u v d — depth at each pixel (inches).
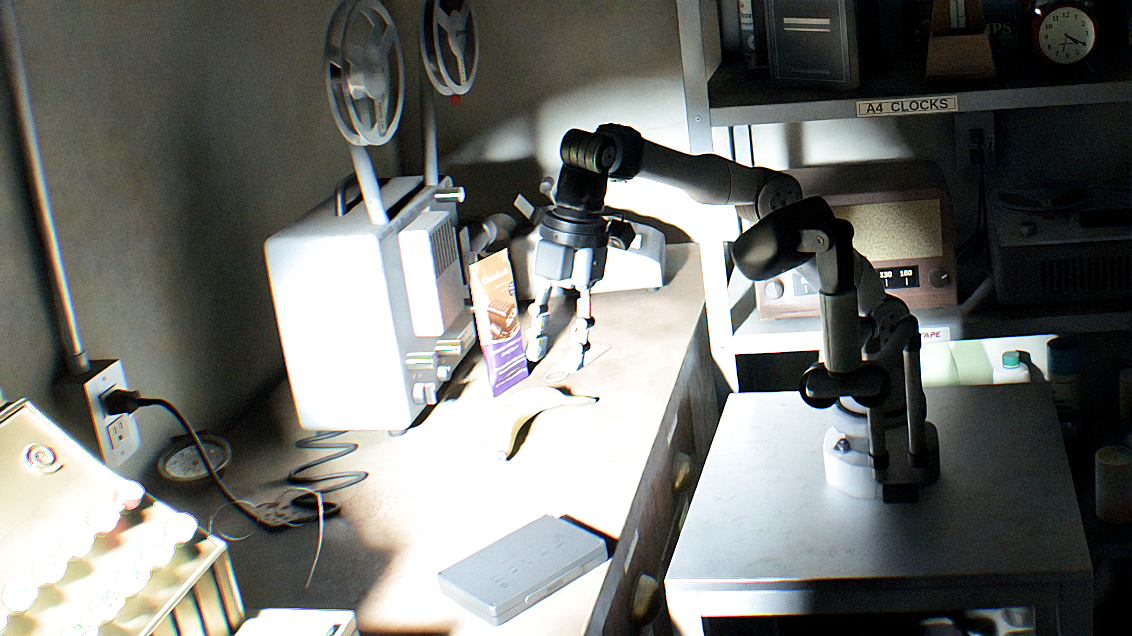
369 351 57.80
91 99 52.30
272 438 59.49
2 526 30.70
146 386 54.68
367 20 84.80
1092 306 73.38
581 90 88.56
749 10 83.35
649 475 56.21
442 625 43.46
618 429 59.45
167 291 57.38
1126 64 74.49
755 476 58.51
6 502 31.42
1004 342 92.21
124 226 54.20
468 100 88.77
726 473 58.95
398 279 59.14
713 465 59.83
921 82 73.22
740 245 40.24
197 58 61.91
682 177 48.84
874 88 72.36
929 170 76.64
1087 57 71.93
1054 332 72.45
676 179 48.76
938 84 72.26
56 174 49.33
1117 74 71.60
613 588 47.56
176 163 59.20
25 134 46.51
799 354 92.50
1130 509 77.65
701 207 70.96
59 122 49.81
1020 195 79.98
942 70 72.17
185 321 58.75
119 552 32.72
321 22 77.37
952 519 53.48
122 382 50.26
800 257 40.81
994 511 53.90
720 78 79.05
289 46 72.68
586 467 55.66
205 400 59.83
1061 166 89.46
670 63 88.13
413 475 55.36
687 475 65.78
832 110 69.86
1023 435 60.89
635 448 57.35
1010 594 49.35
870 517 54.13
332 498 53.27
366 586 46.10
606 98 88.67
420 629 43.20
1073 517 52.86
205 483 53.82
